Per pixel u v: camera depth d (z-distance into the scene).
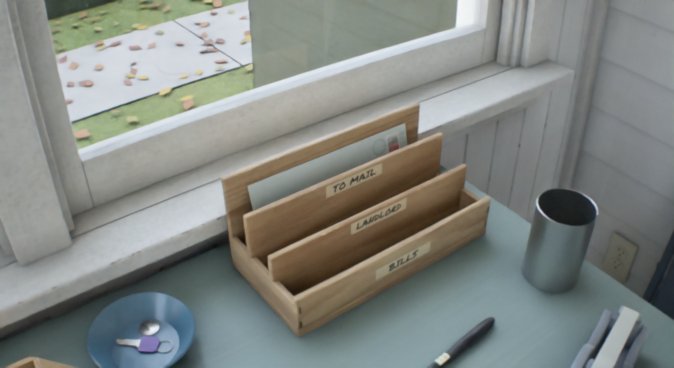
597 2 1.142
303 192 0.716
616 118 1.239
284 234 0.727
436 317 0.701
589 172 1.350
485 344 0.665
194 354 0.659
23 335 0.672
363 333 0.684
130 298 0.691
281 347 0.668
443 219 0.828
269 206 0.695
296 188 0.760
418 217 0.789
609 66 1.206
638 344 0.611
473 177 1.166
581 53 1.204
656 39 1.087
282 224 0.717
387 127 0.818
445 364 0.636
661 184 1.190
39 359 0.553
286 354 0.660
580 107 1.278
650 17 1.075
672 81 1.086
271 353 0.661
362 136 0.797
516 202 1.319
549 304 0.711
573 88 1.248
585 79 1.240
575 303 0.710
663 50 1.082
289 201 0.706
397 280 0.742
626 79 1.181
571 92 1.254
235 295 0.734
